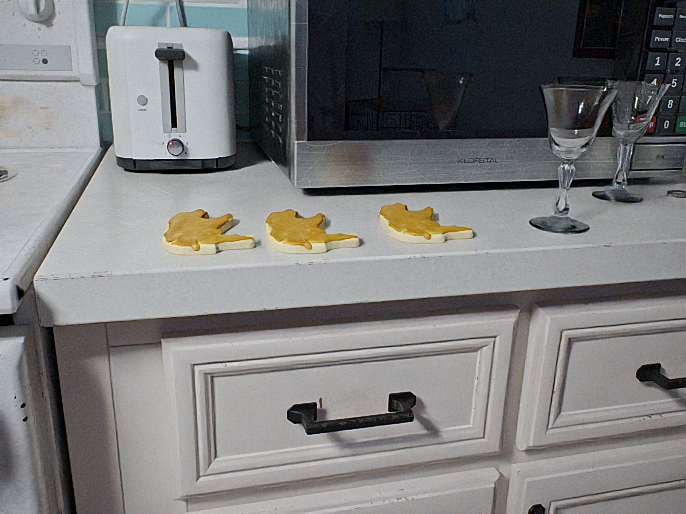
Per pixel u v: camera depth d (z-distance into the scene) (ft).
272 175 2.645
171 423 1.758
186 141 2.577
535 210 2.182
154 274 1.525
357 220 1.999
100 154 3.056
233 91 2.659
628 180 2.735
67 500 1.831
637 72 2.430
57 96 3.051
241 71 3.400
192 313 1.580
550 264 1.799
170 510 1.906
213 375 1.748
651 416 2.201
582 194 2.445
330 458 1.924
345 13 2.077
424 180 2.331
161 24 3.233
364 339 1.812
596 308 1.999
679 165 2.599
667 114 2.516
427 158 2.307
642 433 2.297
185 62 2.484
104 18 3.161
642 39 2.395
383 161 2.267
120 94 2.489
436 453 2.006
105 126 3.318
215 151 2.622
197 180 2.512
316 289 1.643
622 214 2.159
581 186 2.589
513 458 2.180
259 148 3.312
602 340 2.064
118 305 1.527
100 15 3.152
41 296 1.475
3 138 3.050
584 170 2.494
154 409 1.790
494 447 2.057
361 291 1.677
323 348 1.788
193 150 2.595
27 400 1.504
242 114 3.472
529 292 1.982
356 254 1.673
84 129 3.126
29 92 3.016
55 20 2.925
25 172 2.608
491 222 2.016
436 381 1.952
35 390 1.567
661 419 2.205
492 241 1.818
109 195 2.234
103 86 3.261
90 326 1.670
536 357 2.004
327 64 2.114
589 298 2.034
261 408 1.829
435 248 1.741
